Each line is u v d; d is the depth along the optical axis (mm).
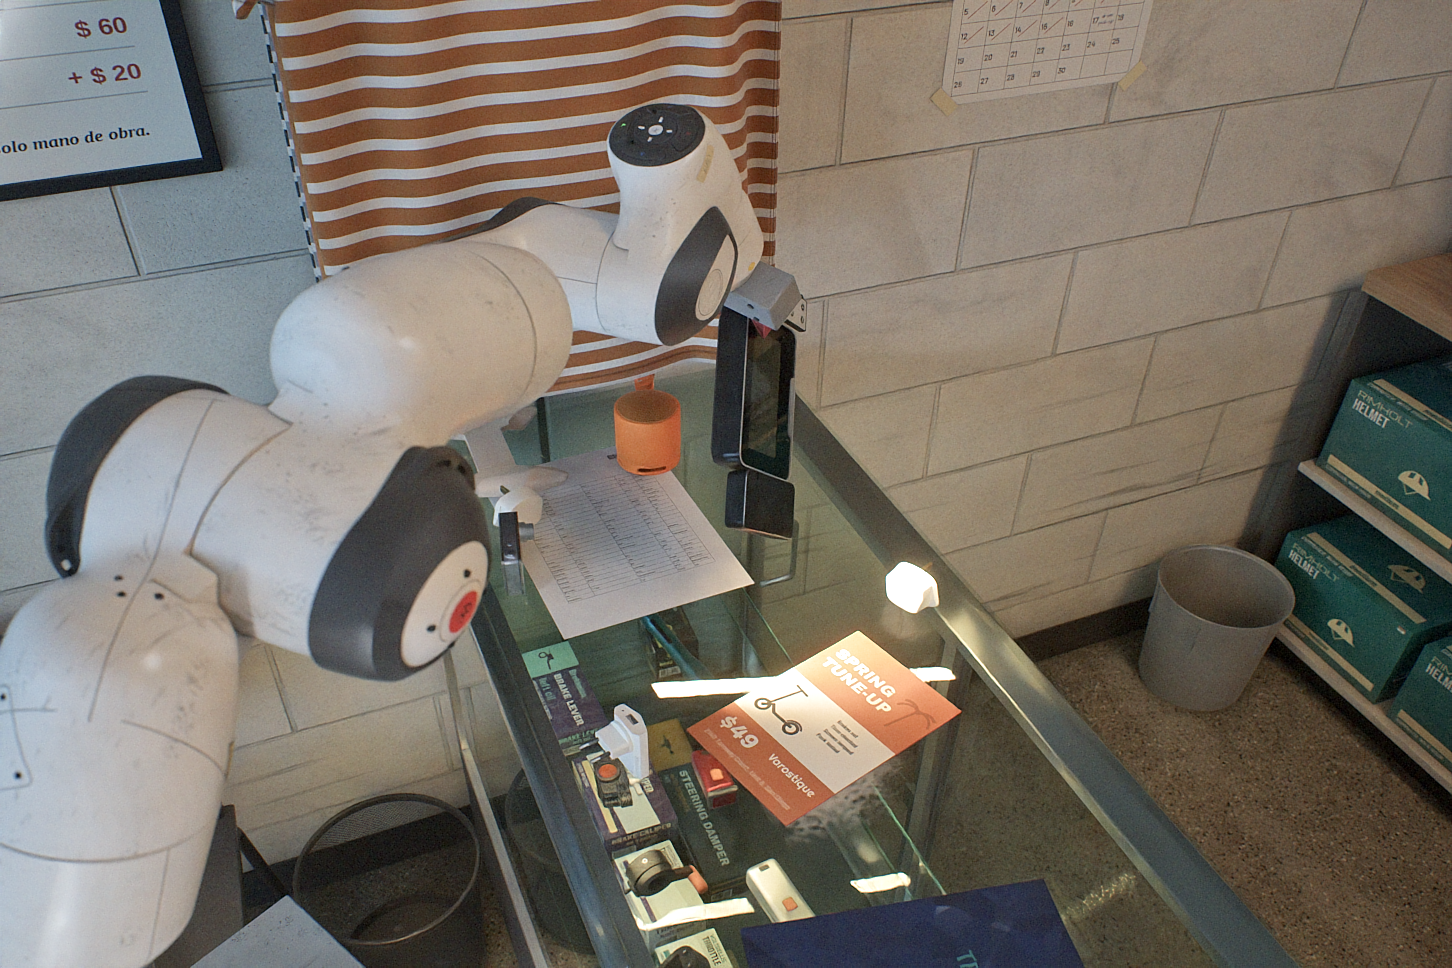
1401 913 2026
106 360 1343
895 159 1586
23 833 505
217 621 542
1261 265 1997
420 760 1947
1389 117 1898
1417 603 2209
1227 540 2483
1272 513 2362
